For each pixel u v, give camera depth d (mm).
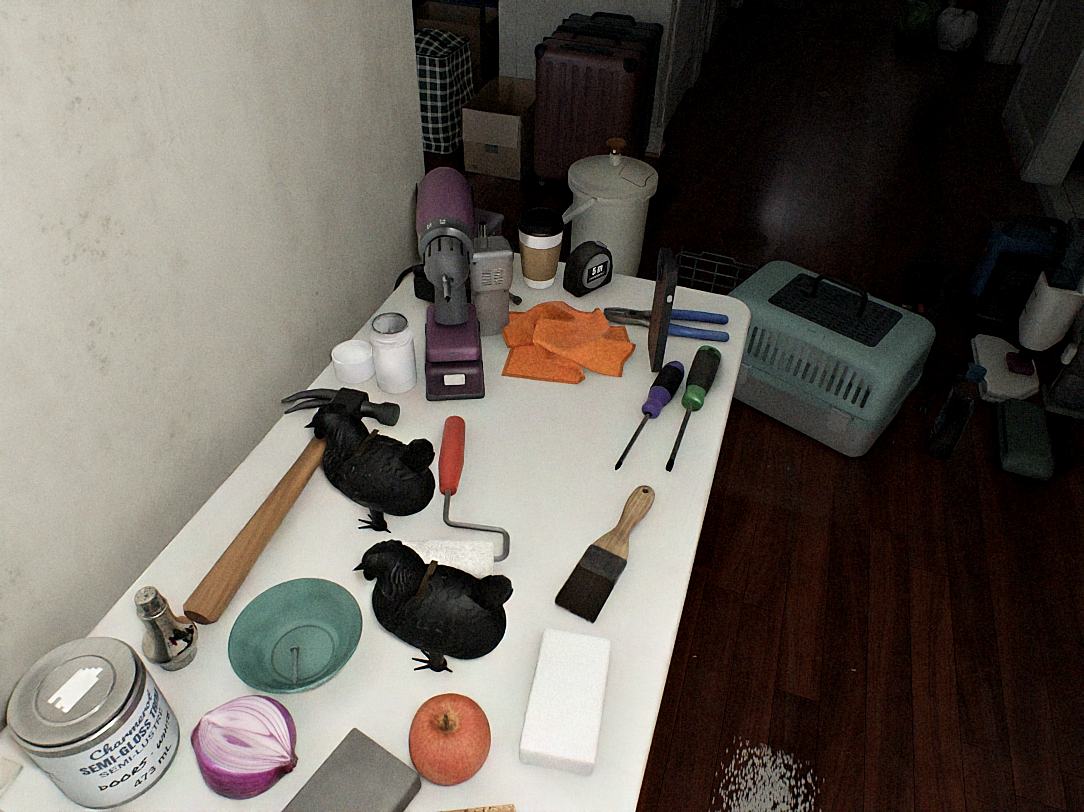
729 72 4082
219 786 547
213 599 686
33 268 594
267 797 584
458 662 673
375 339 892
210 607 680
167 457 792
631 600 726
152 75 659
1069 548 1729
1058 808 1306
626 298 1110
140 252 693
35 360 615
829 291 1952
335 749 590
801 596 1611
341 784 570
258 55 780
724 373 987
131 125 650
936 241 2772
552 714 613
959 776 1341
